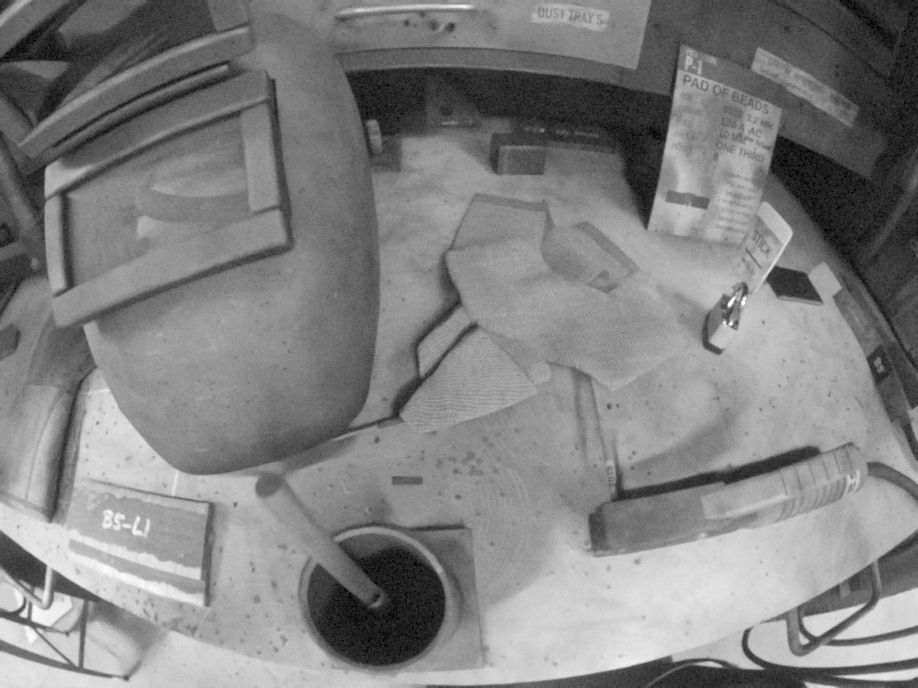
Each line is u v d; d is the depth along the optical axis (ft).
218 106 0.406
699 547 0.687
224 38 0.324
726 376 0.953
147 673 2.050
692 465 0.802
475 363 0.853
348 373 0.704
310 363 0.621
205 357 0.524
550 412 0.876
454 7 0.755
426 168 1.478
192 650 2.376
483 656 0.569
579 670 0.550
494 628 0.603
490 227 1.238
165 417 0.540
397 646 0.550
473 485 0.771
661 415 0.878
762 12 0.704
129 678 1.927
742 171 1.133
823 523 0.685
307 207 0.568
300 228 0.562
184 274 0.429
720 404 0.900
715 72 0.917
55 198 0.334
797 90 0.895
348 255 0.659
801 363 0.994
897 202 0.920
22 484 0.506
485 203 1.319
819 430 0.850
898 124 0.813
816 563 0.624
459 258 1.077
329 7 0.804
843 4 0.611
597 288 1.116
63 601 2.121
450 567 0.657
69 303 0.369
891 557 0.726
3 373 0.782
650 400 0.902
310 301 0.595
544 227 1.273
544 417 0.868
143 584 0.535
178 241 0.422
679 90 0.977
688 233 1.306
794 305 1.156
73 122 0.282
